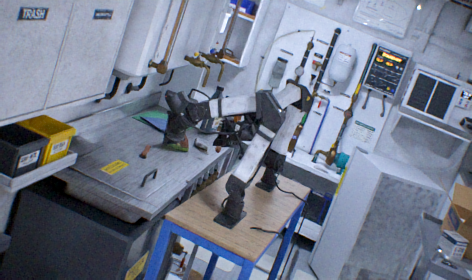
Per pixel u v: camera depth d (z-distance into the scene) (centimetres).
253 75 524.3
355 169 440.5
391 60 490.9
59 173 225.8
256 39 519.7
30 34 154.5
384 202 416.0
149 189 237.8
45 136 200.7
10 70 151.9
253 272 424.4
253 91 526.2
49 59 168.3
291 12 509.4
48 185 242.4
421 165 506.5
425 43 487.4
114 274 229.1
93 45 191.2
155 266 223.3
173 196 242.7
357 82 506.4
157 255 222.6
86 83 196.7
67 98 187.7
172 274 382.7
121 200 222.3
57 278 234.1
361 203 421.5
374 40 499.2
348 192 441.2
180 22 219.5
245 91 527.6
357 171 437.3
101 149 258.3
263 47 519.4
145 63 218.5
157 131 311.4
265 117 225.3
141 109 332.8
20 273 237.0
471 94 465.0
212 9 274.8
